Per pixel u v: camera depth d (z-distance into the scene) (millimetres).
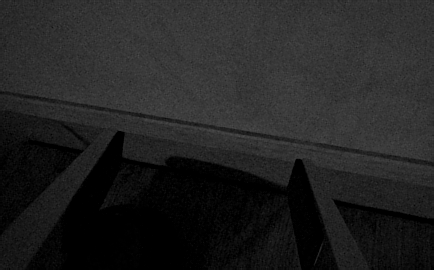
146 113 325
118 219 391
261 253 374
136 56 248
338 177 345
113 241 384
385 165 285
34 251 61
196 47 223
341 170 314
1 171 462
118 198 425
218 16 194
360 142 276
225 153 362
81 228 78
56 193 74
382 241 369
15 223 65
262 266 366
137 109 322
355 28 178
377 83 211
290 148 300
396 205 371
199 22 202
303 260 88
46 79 314
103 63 267
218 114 293
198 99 279
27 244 61
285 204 401
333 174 341
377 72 202
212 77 248
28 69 306
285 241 378
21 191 442
